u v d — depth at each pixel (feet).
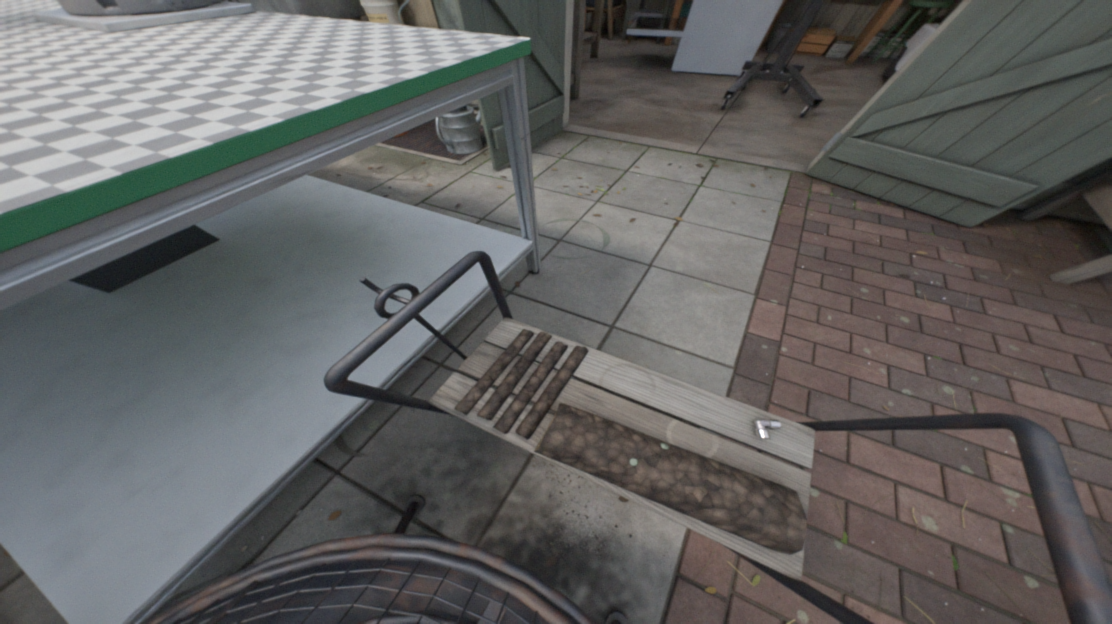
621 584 1.950
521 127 1.926
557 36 4.628
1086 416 2.599
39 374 2.128
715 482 1.156
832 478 2.315
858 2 9.282
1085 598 0.559
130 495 1.670
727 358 2.967
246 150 0.867
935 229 4.207
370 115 1.128
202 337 2.316
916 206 4.397
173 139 0.820
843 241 4.062
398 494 2.264
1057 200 4.015
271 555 2.046
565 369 1.551
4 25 1.829
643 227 4.268
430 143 5.916
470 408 1.446
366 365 2.162
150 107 0.969
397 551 0.938
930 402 2.701
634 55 10.000
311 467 2.381
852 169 4.615
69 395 2.031
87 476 1.729
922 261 3.813
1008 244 4.003
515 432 1.390
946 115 3.653
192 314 2.455
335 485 2.302
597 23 8.944
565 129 6.347
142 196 0.751
